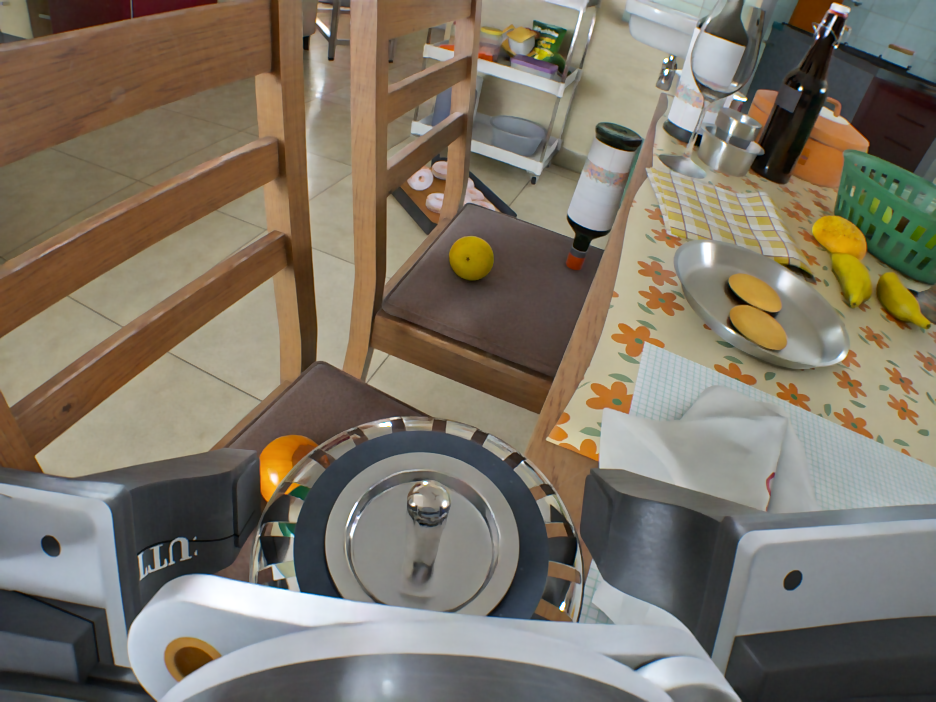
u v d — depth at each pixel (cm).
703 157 76.8
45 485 6.6
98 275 43.6
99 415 115.7
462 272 94.0
